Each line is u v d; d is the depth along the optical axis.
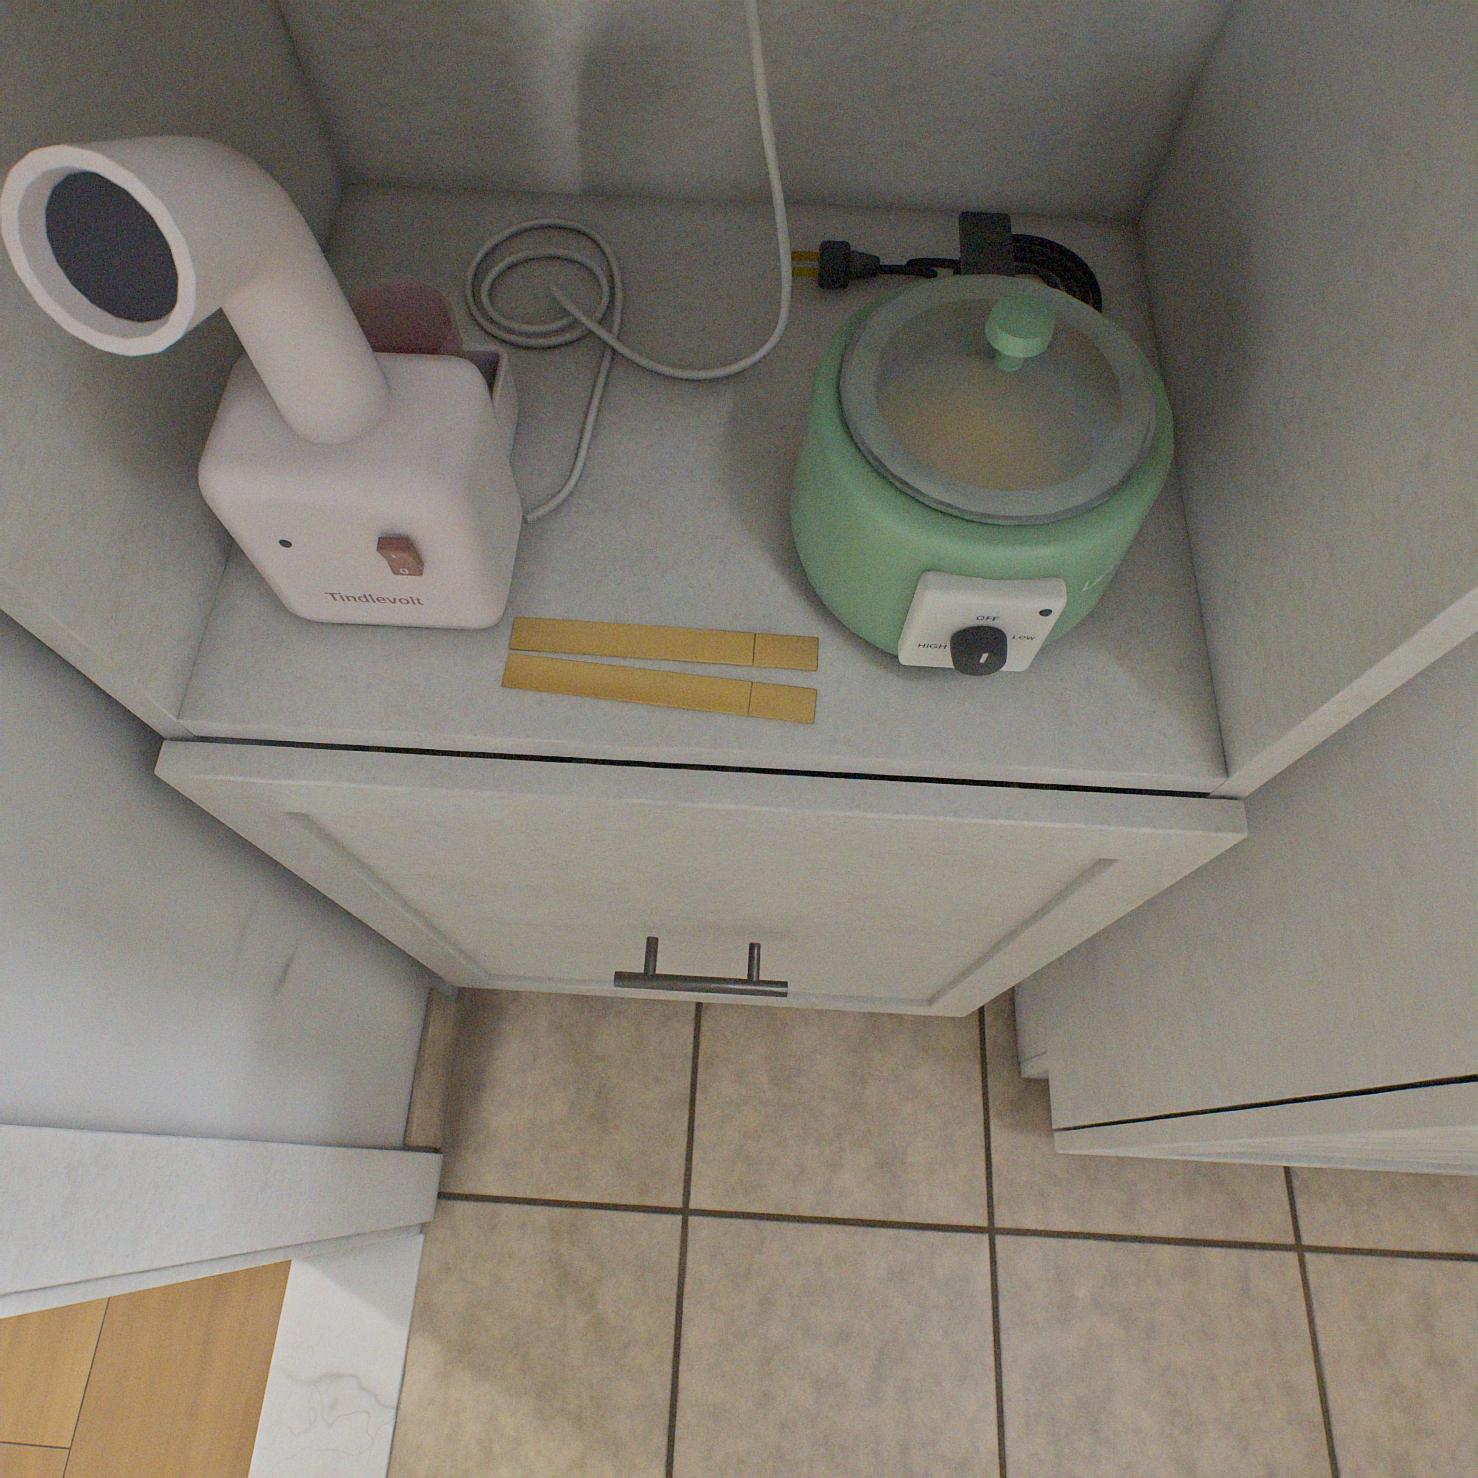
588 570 0.484
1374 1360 0.933
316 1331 0.931
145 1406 0.907
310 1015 0.689
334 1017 0.732
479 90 0.540
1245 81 0.461
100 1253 0.446
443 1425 0.904
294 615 0.472
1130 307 0.560
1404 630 0.329
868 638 0.460
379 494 0.373
